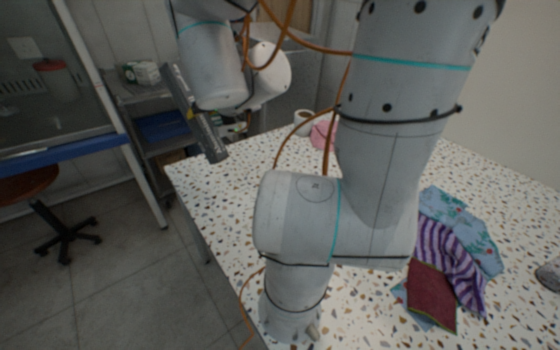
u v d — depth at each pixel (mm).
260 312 554
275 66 441
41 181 1109
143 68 1230
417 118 196
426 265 669
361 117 215
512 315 596
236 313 1243
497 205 890
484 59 1003
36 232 1525
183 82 657
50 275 1330
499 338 555
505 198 922
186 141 1462
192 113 623
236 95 403
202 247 1326
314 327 515
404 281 643
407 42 173
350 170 246
